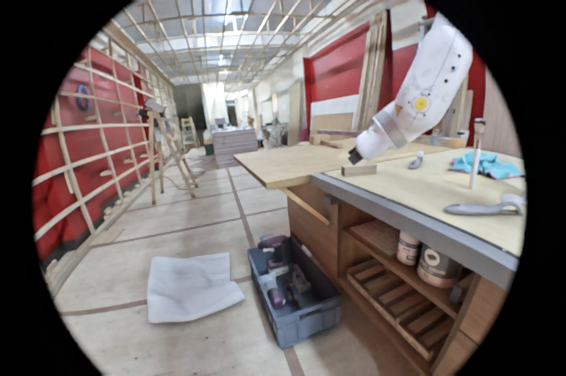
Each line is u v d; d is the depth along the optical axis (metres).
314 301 1.088
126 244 1.836
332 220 0.875
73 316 1.036
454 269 0.487
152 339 0.938
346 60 3.933
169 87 7.860
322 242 1.005
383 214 0.427
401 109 0.304
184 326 1.009
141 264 1.533
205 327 1.000
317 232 1.035
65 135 1.785
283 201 2.475
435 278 0.516
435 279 0.517
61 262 1.562
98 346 0.872
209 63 7.165
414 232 0.361
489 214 0.348
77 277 1.398
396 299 0.763
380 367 0.745
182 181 3.870
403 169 0.671
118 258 1.626
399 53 2.575
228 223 2.065
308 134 6.025
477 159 0.440
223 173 4.159
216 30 4.462
